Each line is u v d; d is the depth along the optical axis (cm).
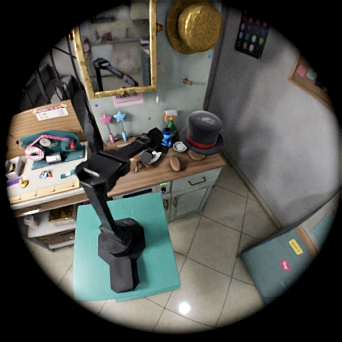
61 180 73.8
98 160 35.7
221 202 170.8
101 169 33.6
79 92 147.5
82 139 92.4
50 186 69.1
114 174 33.8
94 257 57.4
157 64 71.8
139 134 103.9
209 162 96.7
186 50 73.3
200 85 92.2
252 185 180.0
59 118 77.1
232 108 182.2
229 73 170.2
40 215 105.3
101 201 36.2
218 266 127.5
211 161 97.4
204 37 59.2
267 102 133.7
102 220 44.2
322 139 94.9
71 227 102.7
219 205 168.2
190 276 121.5
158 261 58.7
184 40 61.8
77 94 144.3
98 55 55.4
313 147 103.2
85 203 107.0
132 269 53.4
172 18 59.3
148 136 53.2
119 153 40.2
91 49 52.7
